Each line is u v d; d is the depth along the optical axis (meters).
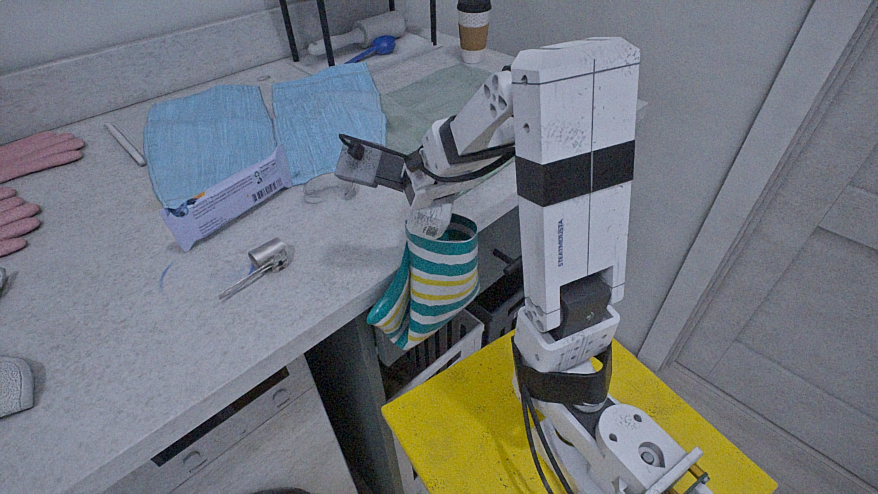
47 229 0.541
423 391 0.355
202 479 0.523
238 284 0.457
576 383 0.261
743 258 1.105
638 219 1.191
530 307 0.253
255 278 0.479
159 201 0.575
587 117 0.199
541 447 0.311
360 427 0.845
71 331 0.431
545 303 0.235
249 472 0.581
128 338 0.425
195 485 0.519
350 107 0.664
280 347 0.417
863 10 0.696
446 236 0.519
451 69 0.853
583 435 0.267
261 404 0.525
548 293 0.232
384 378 1.286
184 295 0.463
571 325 0.250
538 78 0.183
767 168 0.899
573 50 0.189
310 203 0.572
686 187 1.053
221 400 0.397
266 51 0.893
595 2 0.996
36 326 0.436
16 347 0.419
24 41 0.660
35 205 0.557
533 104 0.192
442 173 0.324
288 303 0.453
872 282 0.945
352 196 0.578
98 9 0.700
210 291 0.466
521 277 1.233
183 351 0.413
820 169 0.902
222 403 0.399
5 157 0.643
